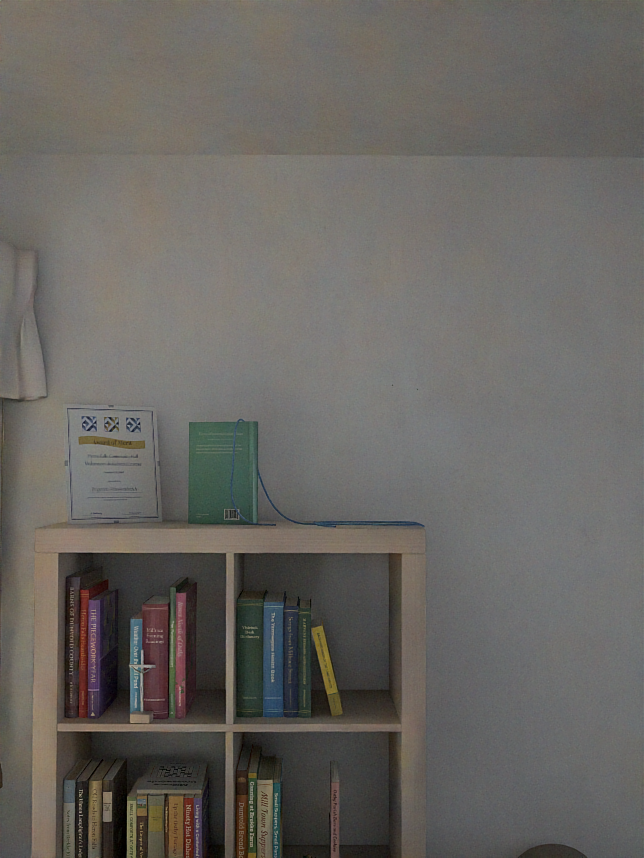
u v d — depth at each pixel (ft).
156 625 6.737
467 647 7.725
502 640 7.730
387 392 7.801
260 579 7.731
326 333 7.816
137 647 6.760
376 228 7.855
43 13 5.409
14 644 7.691
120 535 6.625
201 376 7.792
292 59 6.028
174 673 6.769
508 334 7.830
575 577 7.756
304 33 5.665
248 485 7.097
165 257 7.829
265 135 7.410
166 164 7.860
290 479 7.766
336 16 5.450
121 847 6.992
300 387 7.796
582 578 7.756
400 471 7.777
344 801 7.666
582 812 7.680
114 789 6.749
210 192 7.854
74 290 7.811
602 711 7.714
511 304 7.840
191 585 7.296
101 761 7.156
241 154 7.860
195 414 7.780
